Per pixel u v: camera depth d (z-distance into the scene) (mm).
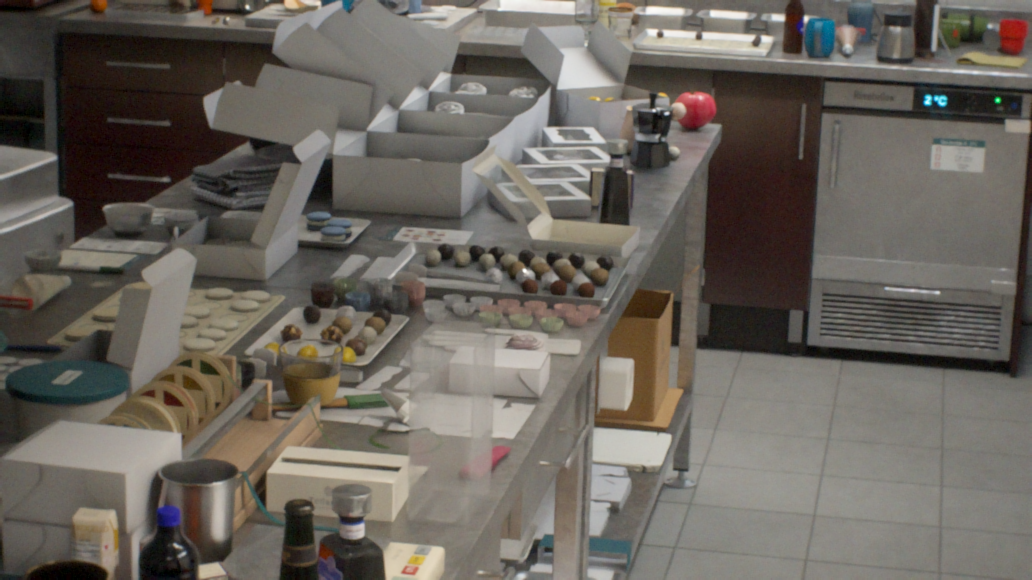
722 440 5859
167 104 6788
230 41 6702
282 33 4574
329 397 3056
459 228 4178
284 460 2749
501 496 2762
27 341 3358
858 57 6471
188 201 4333
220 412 2979
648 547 5089
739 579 4915
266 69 4525
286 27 4590
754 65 6389
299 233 4089
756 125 6460
